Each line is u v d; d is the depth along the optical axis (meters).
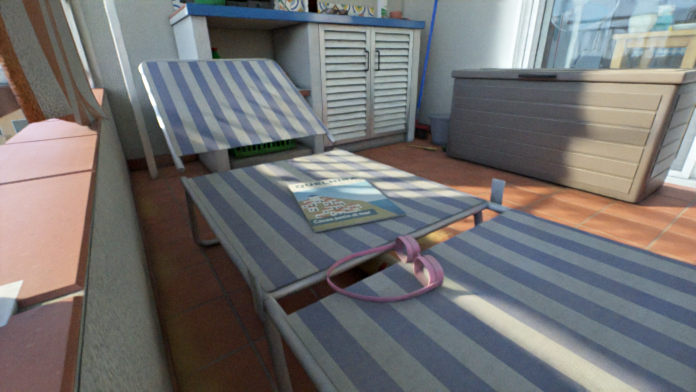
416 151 2.328
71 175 0.330
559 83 1.524
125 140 1.929
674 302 0.424
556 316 0.412
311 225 0.662
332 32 1.954
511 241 0.585
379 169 1.005
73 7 1.634
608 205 1.418
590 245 0.559
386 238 0.607
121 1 1.732
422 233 0.637
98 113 0.728
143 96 1.916
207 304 0.875
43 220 0.233
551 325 0.398
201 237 1.217
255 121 1.207
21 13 0.279
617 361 0.347
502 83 1.746
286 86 1.419
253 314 0.836
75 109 0.524
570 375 0.332
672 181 1.673
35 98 0.277
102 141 0.552
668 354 0.352
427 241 1.158
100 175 0.377
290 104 1.339
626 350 0.359
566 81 1.504
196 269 1.026
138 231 0.963
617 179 1.422
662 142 1.307
